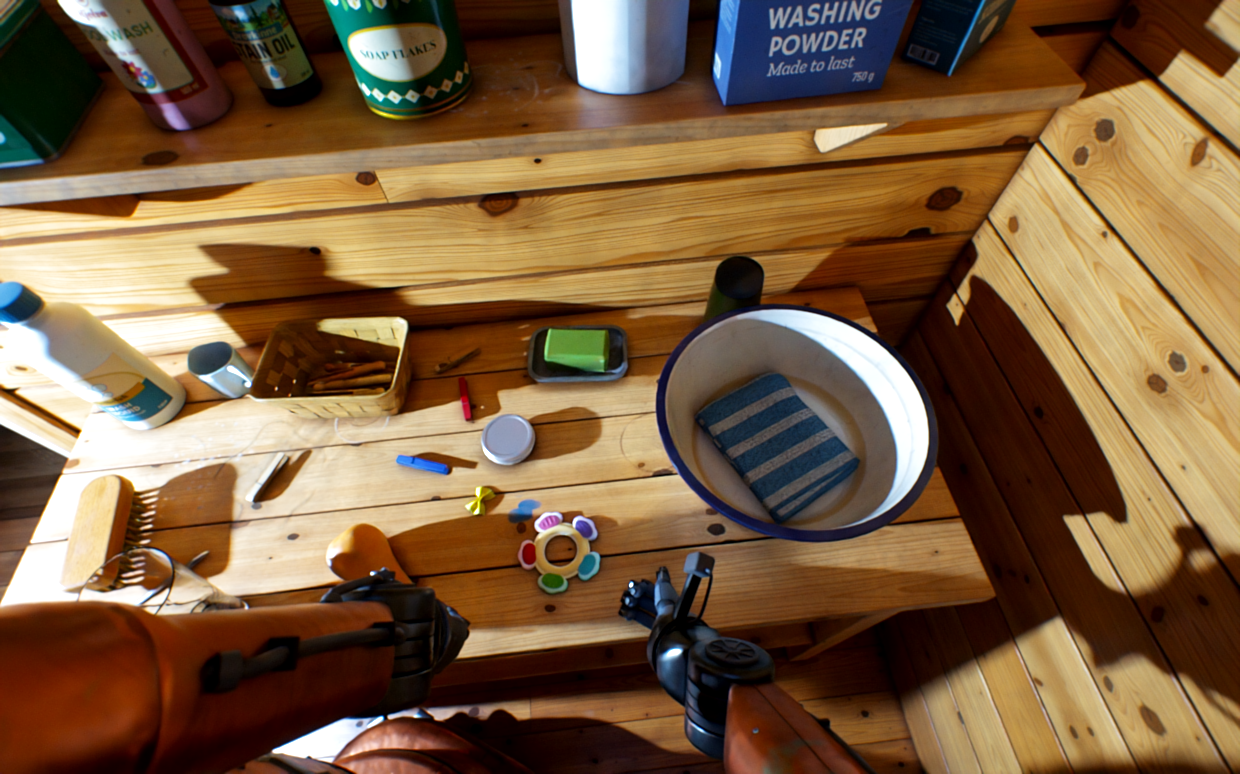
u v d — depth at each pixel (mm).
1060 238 682
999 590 859
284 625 223
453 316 869
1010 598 837
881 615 826
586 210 724
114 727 142
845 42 433
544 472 745
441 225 721
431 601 353
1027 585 799
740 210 750
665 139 467
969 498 908
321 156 450
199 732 171
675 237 779
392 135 458
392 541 702
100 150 461
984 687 920
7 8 436
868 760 1165
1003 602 853
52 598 678
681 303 898
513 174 669
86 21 399
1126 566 640
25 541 1481
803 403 766
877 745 1179
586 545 684
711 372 775
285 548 701
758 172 708
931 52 474
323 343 819
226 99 481
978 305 840
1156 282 576
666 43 452
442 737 988
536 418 790
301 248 729
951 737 1032
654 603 623
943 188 754
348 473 754
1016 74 475
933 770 1108
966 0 436
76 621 149
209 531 717
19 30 435
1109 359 634
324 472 756
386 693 315
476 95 486
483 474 746
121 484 704
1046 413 732
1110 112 602
